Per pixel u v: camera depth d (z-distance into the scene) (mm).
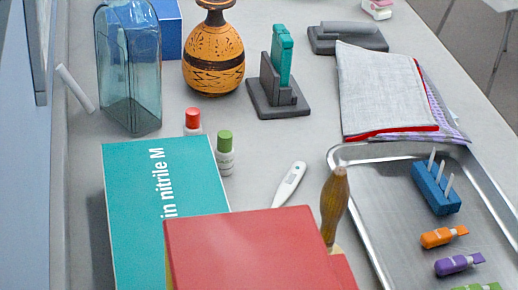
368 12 1178
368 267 718
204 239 503
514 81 2795
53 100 839
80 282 679
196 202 688
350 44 1060
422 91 955
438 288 697
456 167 857
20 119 519
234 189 804
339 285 475
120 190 695
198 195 696
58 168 738
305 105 927
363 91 948
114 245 635
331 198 596
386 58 1022
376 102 930
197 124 832
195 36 905
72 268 693
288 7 1183
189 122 828
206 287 467
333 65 1037
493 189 804
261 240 505
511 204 778
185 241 500
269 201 792
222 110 928
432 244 734
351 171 840
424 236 737
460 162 864
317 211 783
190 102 939
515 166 868
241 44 922
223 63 904
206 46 896
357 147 852
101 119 897
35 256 534
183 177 716
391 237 753
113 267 642
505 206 780
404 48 1095
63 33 972
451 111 951
